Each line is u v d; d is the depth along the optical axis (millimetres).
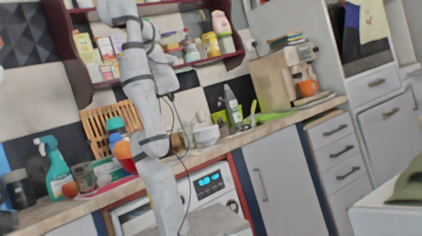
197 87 2610
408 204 746
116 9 1245
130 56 1240
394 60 2903
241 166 1960
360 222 789
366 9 2656
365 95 2645
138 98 1235
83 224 1474
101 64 2025
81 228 1468
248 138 1983
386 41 2873
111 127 2037
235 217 1264
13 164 1912
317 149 2313
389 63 2854
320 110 2346
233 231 1177
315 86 2631
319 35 2559
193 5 2525
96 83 1981
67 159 2054
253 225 1958
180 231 1257
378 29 2717
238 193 1930
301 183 2194
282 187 2104
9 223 1554
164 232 1260
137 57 1246
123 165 1709
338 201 2356
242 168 1962
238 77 2829
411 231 722
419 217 705
